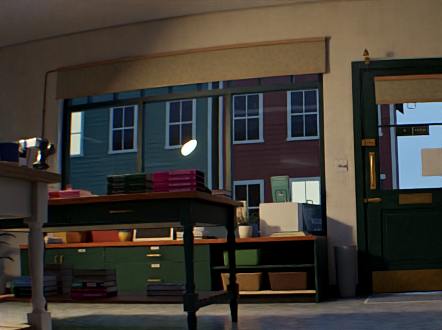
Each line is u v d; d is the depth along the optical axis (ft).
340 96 18.266
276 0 18.112
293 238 15.866
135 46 18.788
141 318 12.748
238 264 16.223
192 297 9.601
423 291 17.886
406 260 17.992
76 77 18.765
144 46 18.765
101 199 9.645
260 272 16.968
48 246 16.333
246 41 18.533
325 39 18.281
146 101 18.964
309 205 20.983
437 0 18.198
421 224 17.983
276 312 13.790
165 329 10.951
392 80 18.094
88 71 18.742
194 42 18.650
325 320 12.072
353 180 18.139
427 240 17.953
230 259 12.148
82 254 16.331
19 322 11.586
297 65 18.265
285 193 17.356
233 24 18.587
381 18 18.286
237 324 11.682
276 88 18.689
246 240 15.944
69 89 18.765
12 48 19.148
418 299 15.758
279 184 17.315
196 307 9.667
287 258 18.100
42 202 6.052
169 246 16.138
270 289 16.740
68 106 19.163
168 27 18.736
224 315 13.316
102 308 14.967
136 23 18.824
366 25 18.306
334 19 18.379
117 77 18.655
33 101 18.982
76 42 18.957
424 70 18.143
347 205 18.120
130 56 18.785
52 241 16.655
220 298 11.163
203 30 18.647
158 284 11.201
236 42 18.554
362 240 17.999
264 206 16.933
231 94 18.858
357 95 18.181
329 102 18.280
